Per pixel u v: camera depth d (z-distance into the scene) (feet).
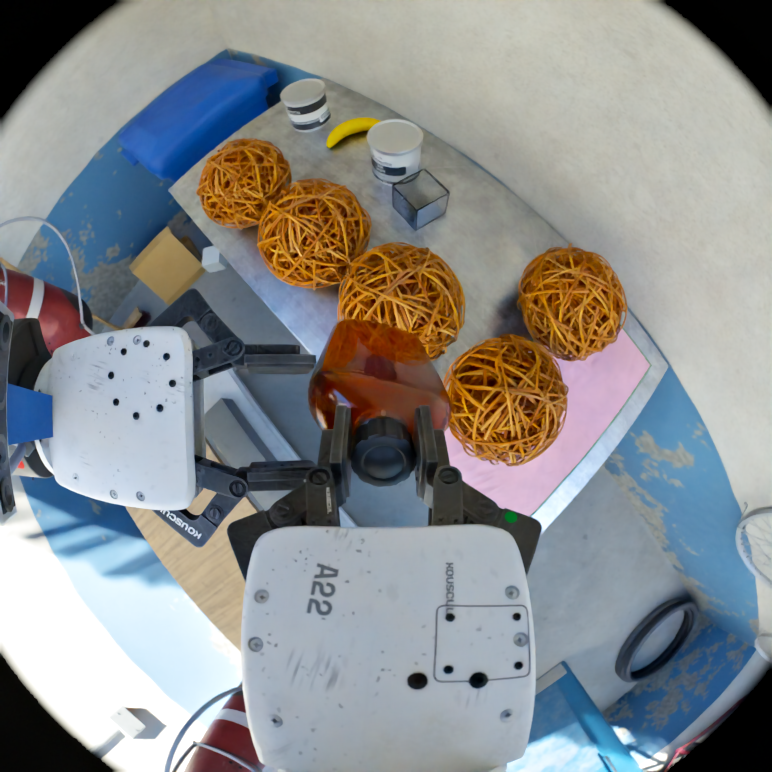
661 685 3.376
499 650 0.267
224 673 2.899
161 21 1.310
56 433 0.410
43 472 0.421
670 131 0.817
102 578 2.539
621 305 1.638
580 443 2.000
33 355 0.413
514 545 0.380
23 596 1.176
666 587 4.392
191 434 0.538
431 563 0.354
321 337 2.108
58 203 2.496
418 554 0.365
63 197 2.511
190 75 2.404
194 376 0.623
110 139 2.515
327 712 0.210
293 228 1.557
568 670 3.983
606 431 2.003
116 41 1.065
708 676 2.292
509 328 2.080
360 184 2.202
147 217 4.306
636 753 1.840
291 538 0.379
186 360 0.537
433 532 0.393
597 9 0.460
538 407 1.419
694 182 0.922
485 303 2.098
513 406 1.411
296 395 4.930
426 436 0.538
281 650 0.264
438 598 0.317
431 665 0.254
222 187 1.644
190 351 0.548
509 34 0.976
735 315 1.190
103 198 3.226
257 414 4.415
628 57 0.628
